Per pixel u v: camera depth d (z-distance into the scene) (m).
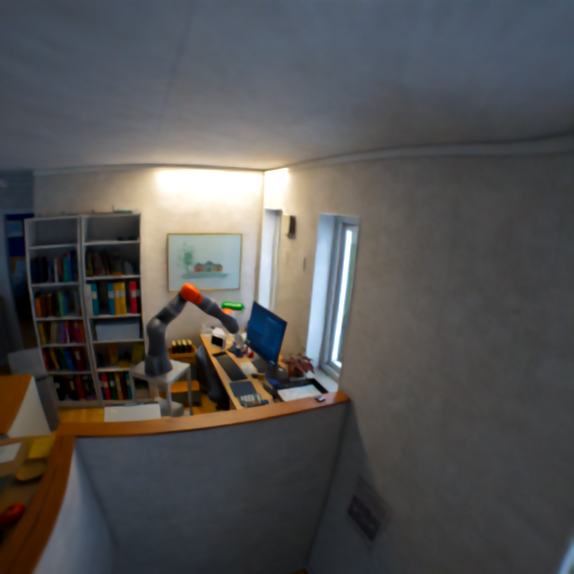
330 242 2.493
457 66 0.547
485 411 1.139
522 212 0.962
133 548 1.780
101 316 2.802
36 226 2.527
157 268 3.187
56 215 2.599
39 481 1.169
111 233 2.900
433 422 1.429
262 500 2.108
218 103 1.074
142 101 0.973
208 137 1.723
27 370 2.221
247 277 3.611
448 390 1.355
